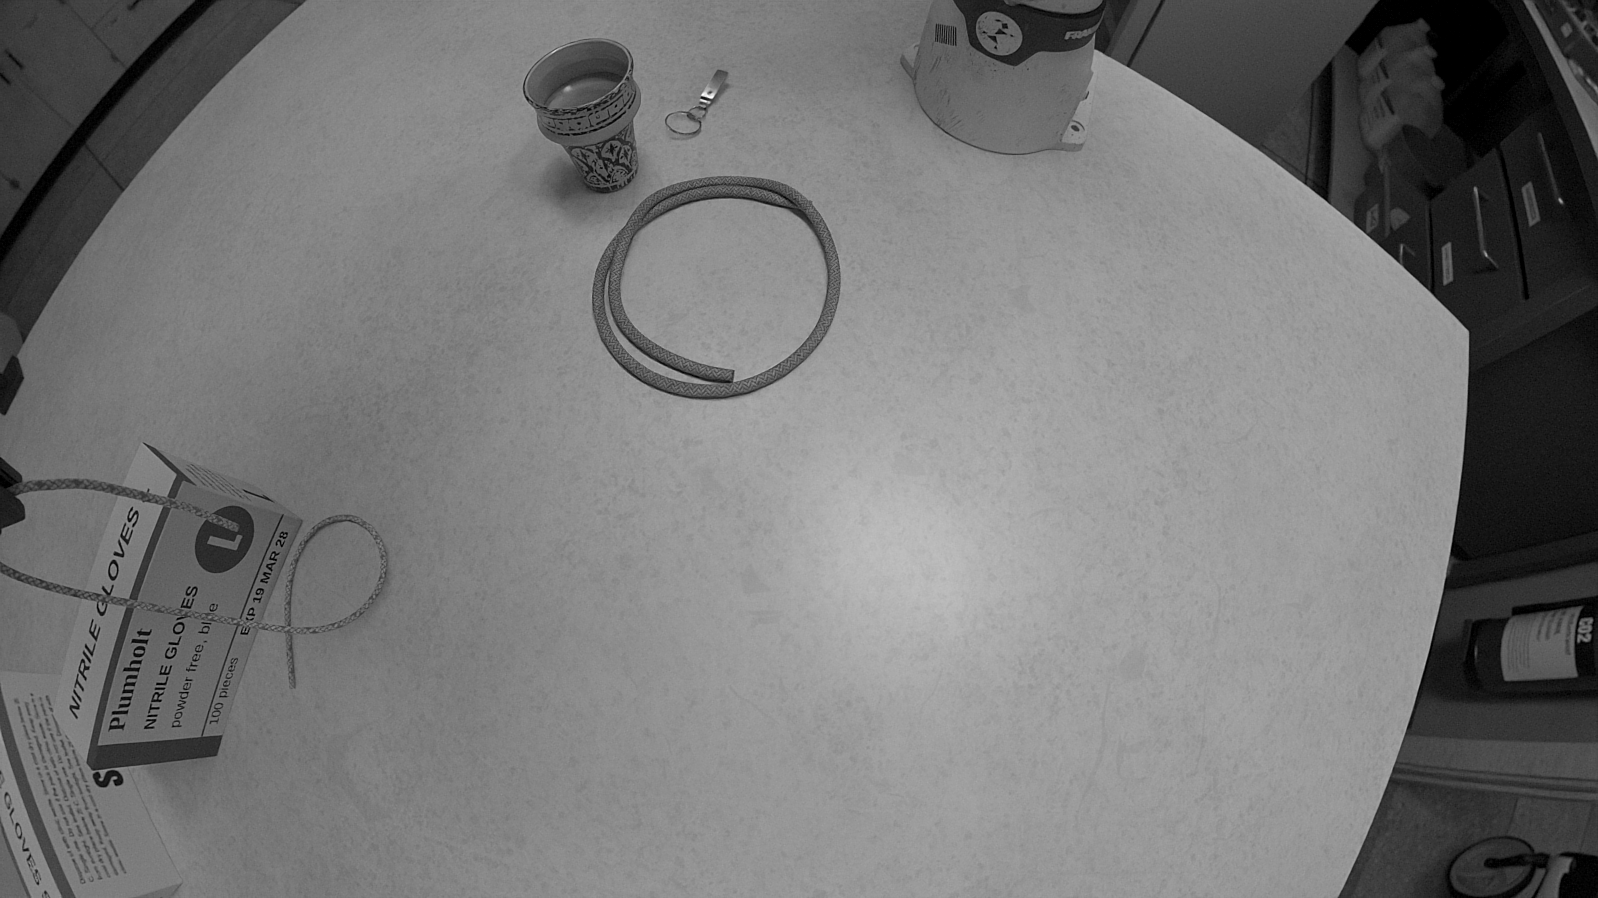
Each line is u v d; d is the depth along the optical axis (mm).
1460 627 910
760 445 412
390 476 401
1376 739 353
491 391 420
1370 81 1296
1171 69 1025
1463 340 461
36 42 1023
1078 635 380
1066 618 383
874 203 468
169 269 456
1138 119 510
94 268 462
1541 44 435
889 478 407
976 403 423
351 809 334
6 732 217
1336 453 419
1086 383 429
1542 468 627
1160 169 492
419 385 420
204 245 463
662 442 411
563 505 398
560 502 399
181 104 1496
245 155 497
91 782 274
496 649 371
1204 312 450
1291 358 442
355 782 340
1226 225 478
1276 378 436
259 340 431
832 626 381
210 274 452
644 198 466
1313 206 494
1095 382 430
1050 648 378
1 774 202
